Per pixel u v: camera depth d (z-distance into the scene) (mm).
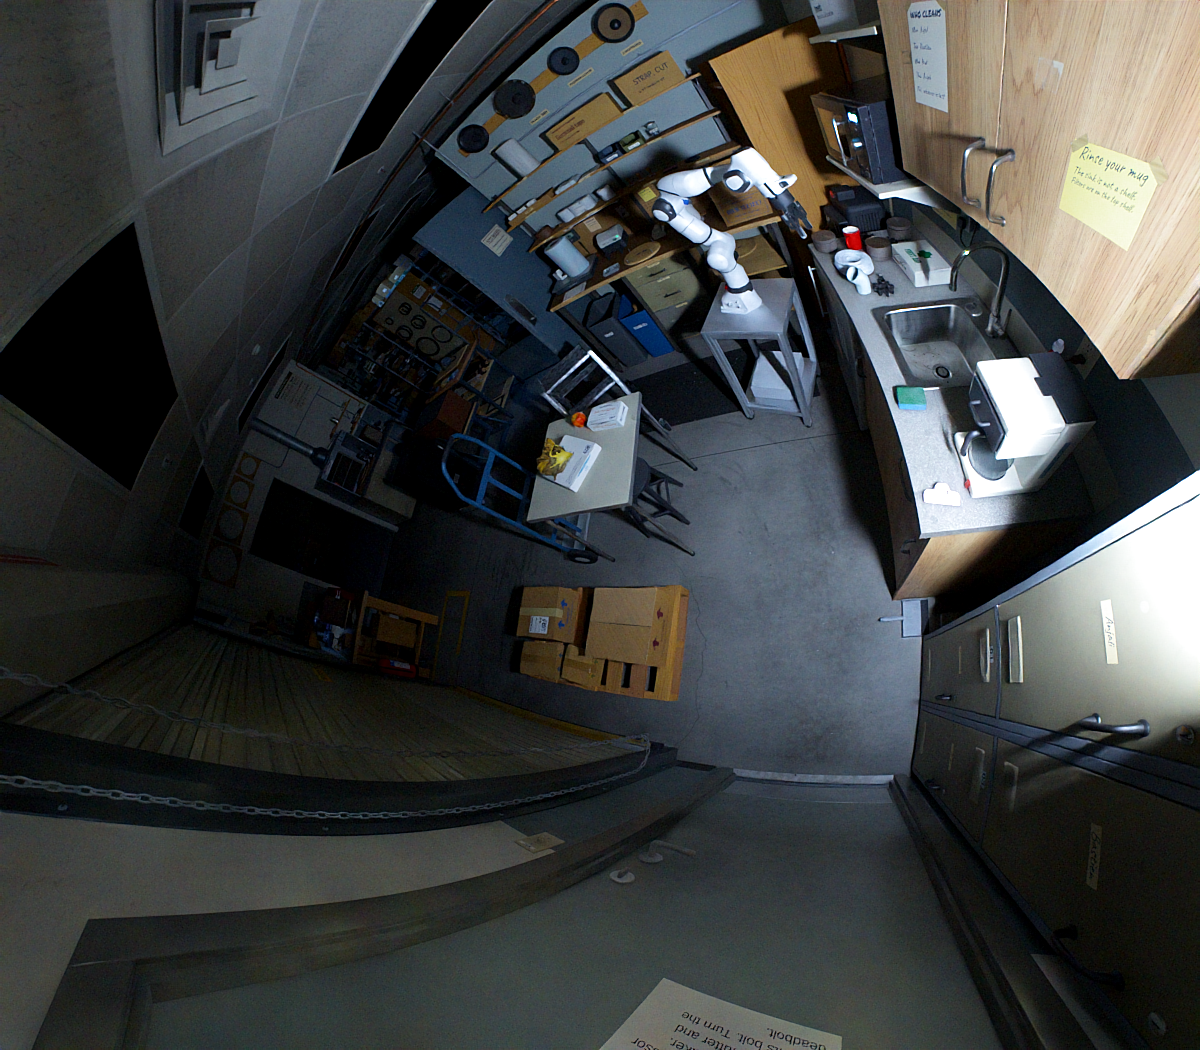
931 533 653
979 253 478
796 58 467
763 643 1668
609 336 2652
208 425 1527
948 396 662
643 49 766
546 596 2235
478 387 3580
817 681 1431
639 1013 205
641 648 1707
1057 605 248
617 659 1764
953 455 635
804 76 530
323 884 291
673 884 577
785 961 269
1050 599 268
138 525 855
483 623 3013
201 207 356
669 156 1484
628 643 1759
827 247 1025
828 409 1790
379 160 1235
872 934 265
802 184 1073
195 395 1075
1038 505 436
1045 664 263
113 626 395
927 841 454
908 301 781
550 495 1824
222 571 2773
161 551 1253
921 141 264
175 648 797
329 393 4045
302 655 1921
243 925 138
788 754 1377
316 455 3634
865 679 1282
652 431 2579
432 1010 166
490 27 576
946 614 1012
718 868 640
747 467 2034
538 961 303
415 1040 118
